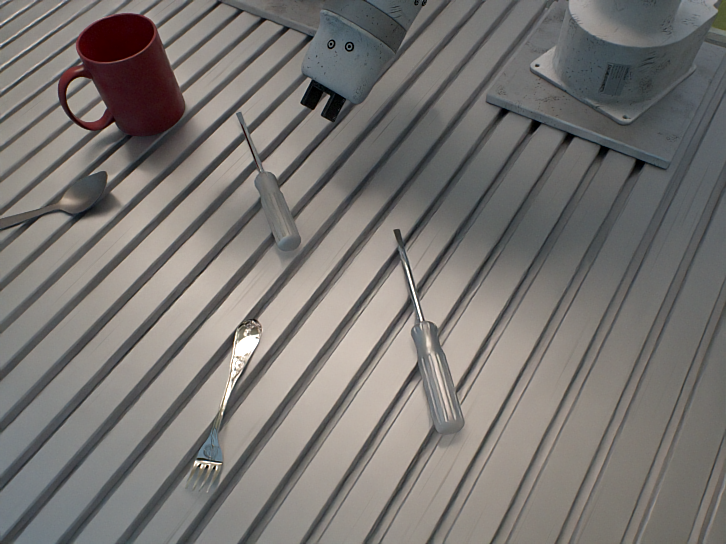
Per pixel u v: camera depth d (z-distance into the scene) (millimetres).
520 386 484
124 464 457
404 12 507
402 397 485
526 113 628
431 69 683
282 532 423
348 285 531
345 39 513
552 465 437
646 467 433
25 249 574
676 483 426
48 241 581
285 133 648
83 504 441
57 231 585
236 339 506
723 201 559
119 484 459
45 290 557
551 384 471
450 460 443
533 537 412
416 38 734
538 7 735
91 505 443
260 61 708
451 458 444
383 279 547
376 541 427
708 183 571
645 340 487
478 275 544
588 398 463
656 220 566
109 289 543
